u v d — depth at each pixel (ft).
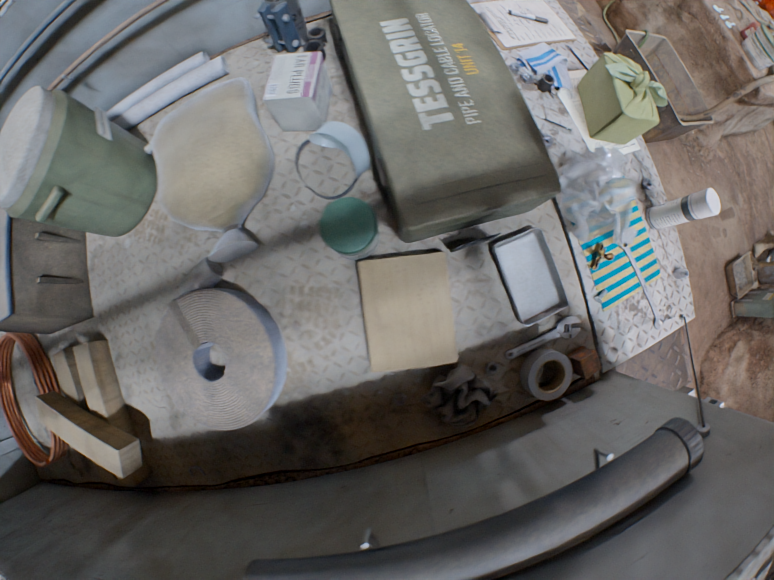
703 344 4.982
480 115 1.773
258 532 1.514
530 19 2.297
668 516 0.717
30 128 0.869
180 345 1.974
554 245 2.246
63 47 1.132
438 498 1.557
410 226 1.755
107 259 2.251
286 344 2.229
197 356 2.039
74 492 2.001
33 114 0.868
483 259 2.244
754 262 4.760
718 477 0.701
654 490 0.788
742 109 3.523
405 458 2.160
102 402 1.926
